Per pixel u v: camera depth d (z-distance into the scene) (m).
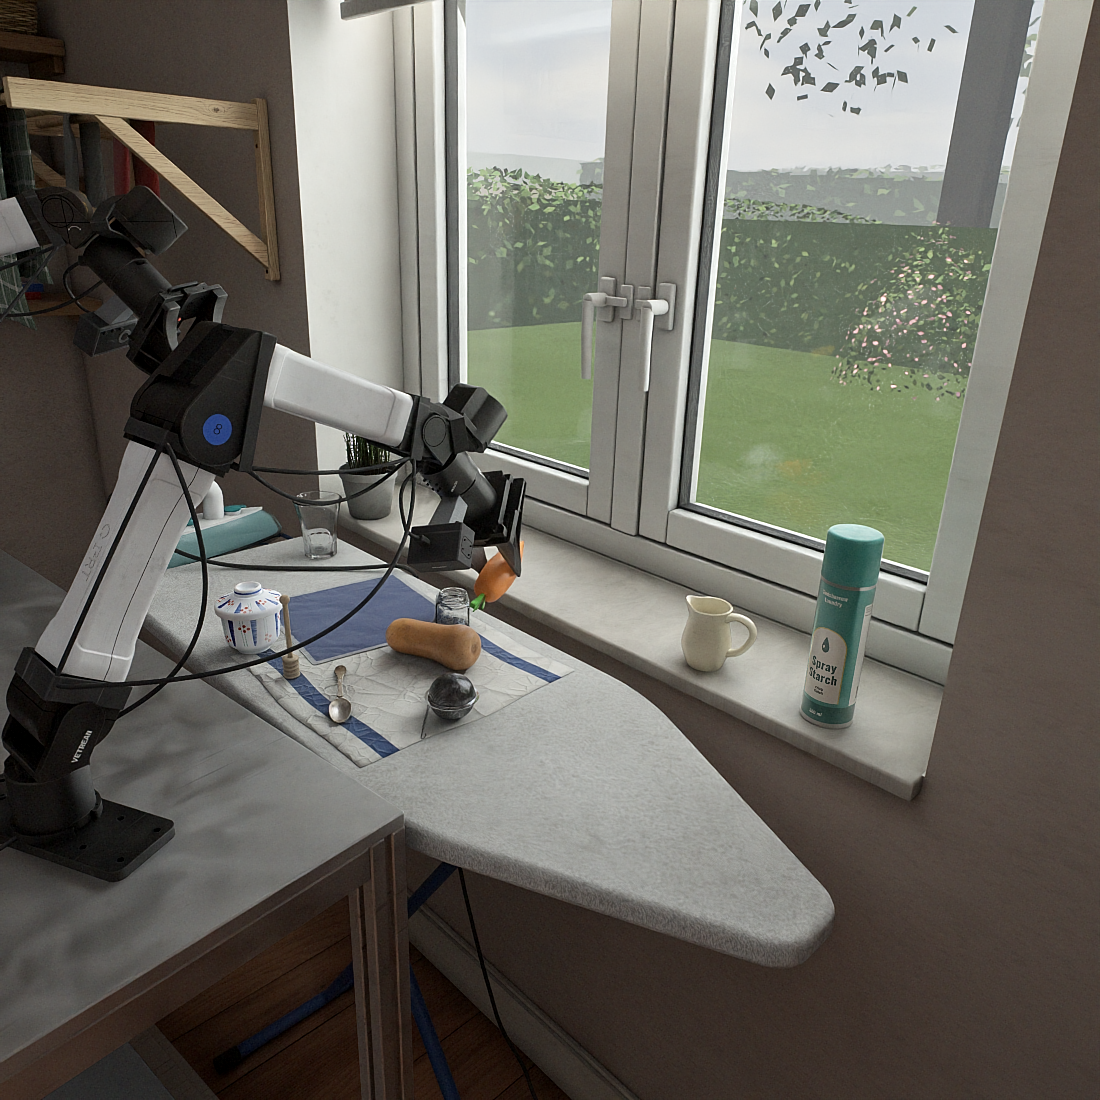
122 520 0.723
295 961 1.770
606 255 1.312
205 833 0.763
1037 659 0.797
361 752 0.947
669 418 1.297
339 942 1.819
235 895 0.696
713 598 1.112
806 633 1.211
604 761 0.947
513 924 1.545
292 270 1.577
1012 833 0.852
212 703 0.961
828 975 1.058
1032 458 0.761
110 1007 0.610
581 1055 1.468
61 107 1.302
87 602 0.687
